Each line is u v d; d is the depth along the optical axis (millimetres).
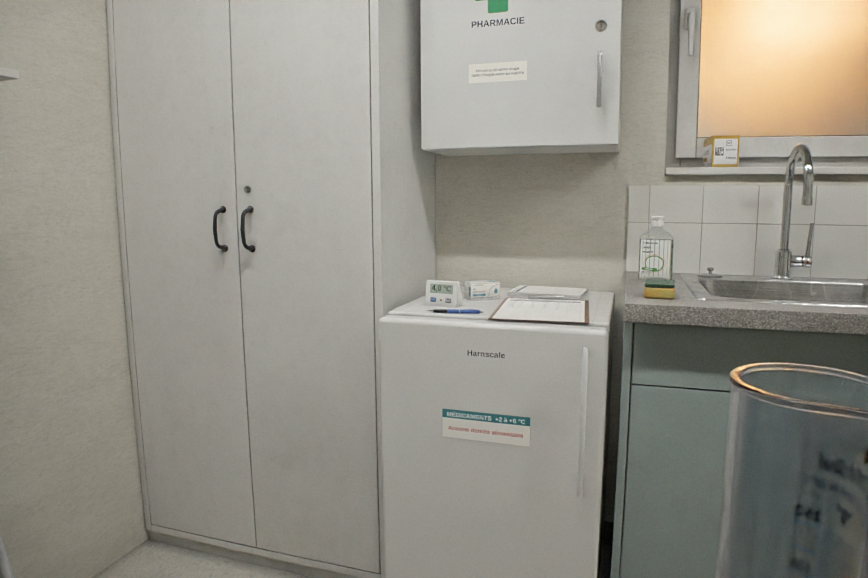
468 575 1452
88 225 1701
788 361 1192
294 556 1768
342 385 1633
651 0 1679
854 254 1602
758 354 1208
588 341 1284
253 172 1628
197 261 1726
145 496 1923
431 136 1668
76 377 1680
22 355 1517
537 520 1377
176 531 1902
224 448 1791
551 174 1835
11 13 1438
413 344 1411
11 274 1480
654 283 1307
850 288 1518
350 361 1615
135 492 1906
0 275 1452
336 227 1573
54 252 1598
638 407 1298
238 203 1656
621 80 1684
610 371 1652
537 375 1329
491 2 1566
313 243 1600
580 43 1513
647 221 1760
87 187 1691
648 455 1306
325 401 1657
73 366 1670
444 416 1412
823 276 1634
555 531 1367
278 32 1548
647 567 1340
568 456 1333
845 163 1729
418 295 1828
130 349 1853
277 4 1538
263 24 1558
